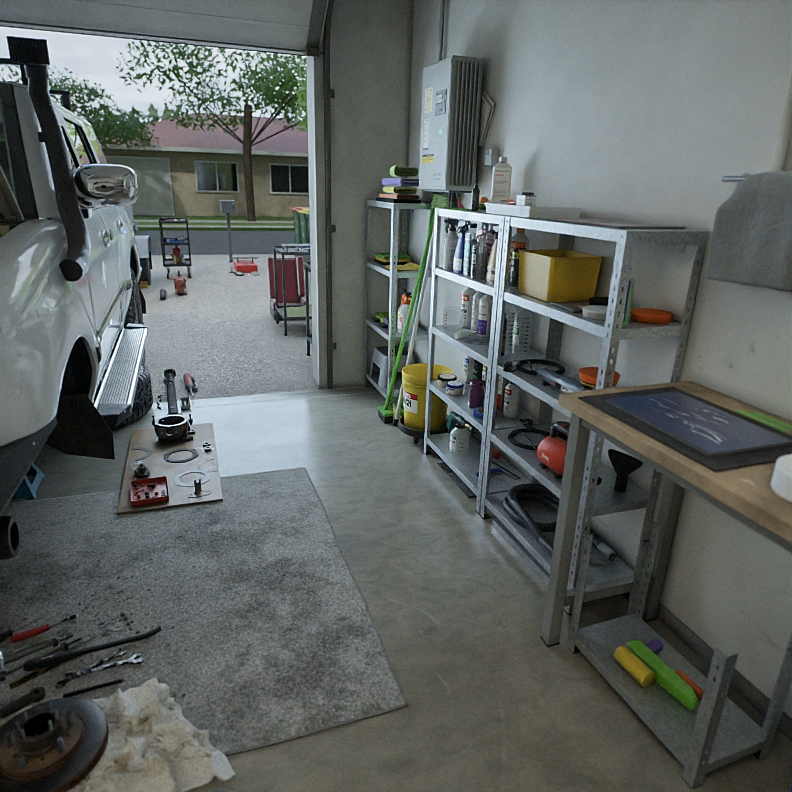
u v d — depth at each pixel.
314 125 3.898
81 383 2.472
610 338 1.833
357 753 1.631
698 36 1.802
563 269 2.182
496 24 2.897
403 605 2.209
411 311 3.762
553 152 2.547
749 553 1.786
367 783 1.550
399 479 3.151
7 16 3.157
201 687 1.822
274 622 2.099
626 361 2.226
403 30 3.883
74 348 2.353
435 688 1.849
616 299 1.793
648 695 1.759
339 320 4.382
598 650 1.925
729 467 1.324
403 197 3.659
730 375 1.797
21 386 1.502
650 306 2.085
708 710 1.482
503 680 1.886
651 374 2.109
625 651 1.849
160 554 2.459
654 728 1.673
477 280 2.710
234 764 1.590
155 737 1.632
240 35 3.511
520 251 2.359
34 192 2.430
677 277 1.959
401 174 3.592
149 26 3.355
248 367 4.955
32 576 2.302
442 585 2.326
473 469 3.042
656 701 1.739
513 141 2.841
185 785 1.525
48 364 1.632
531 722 1.741
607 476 2.285
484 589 2.310
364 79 3.902
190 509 2.799
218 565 2.400
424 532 2.677
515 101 2.795
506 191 2.799
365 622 2.112
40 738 1.520
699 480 1.305
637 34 2.035
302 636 2.039
